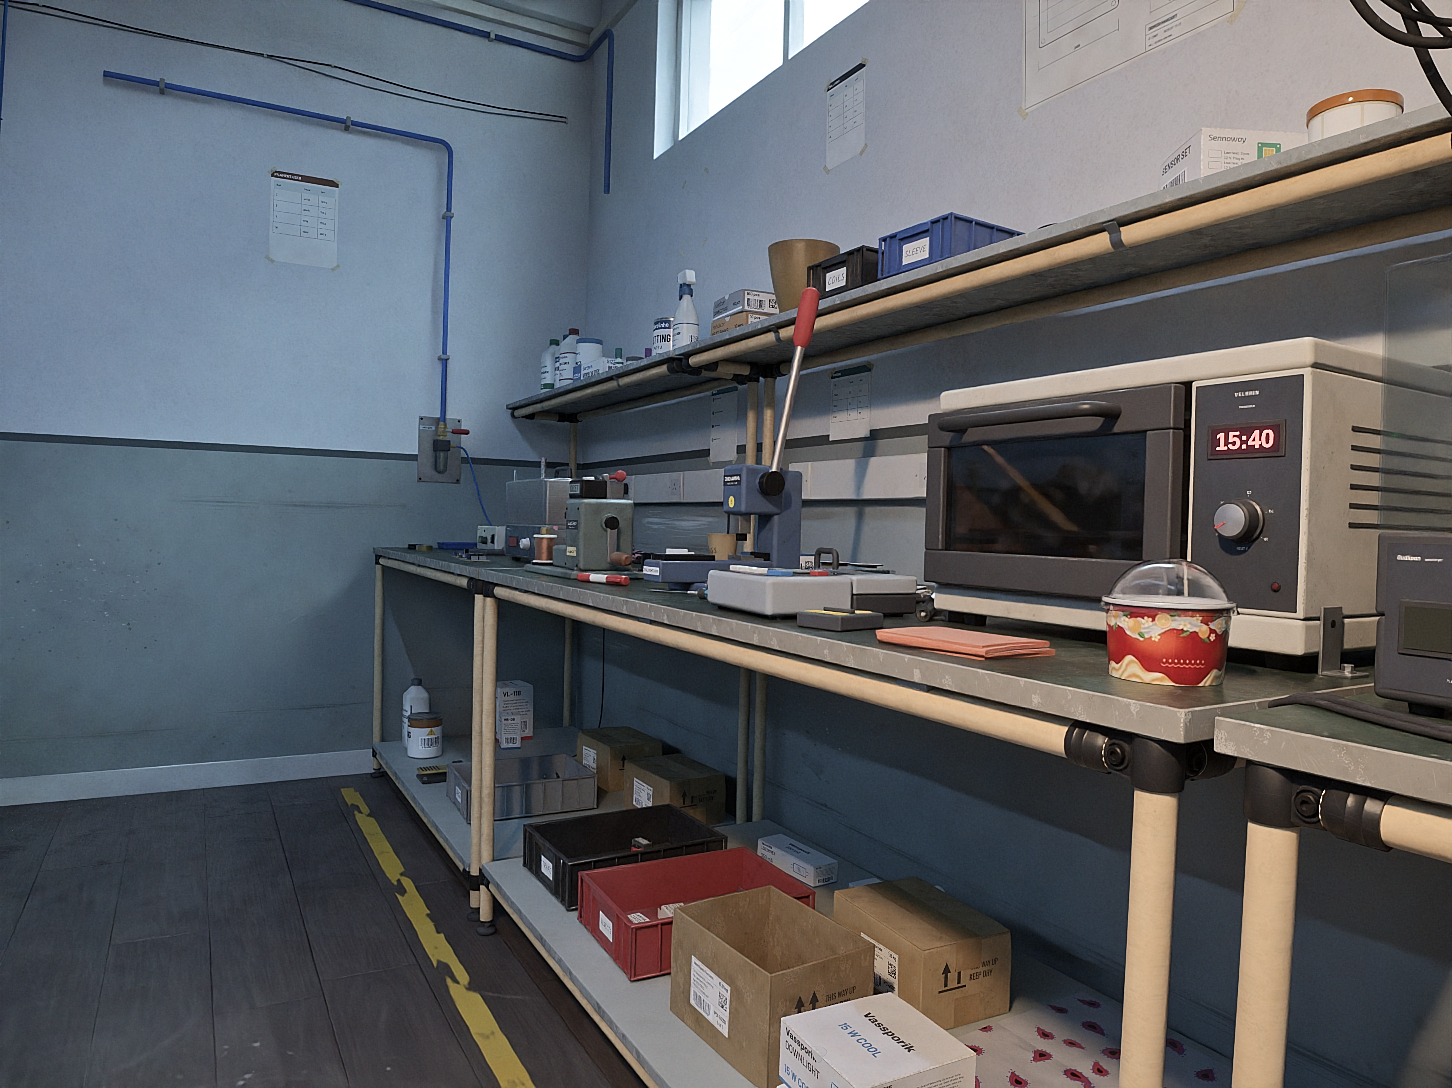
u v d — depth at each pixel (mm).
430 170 3268
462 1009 1671
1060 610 939
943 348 1869
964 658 796
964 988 1362
